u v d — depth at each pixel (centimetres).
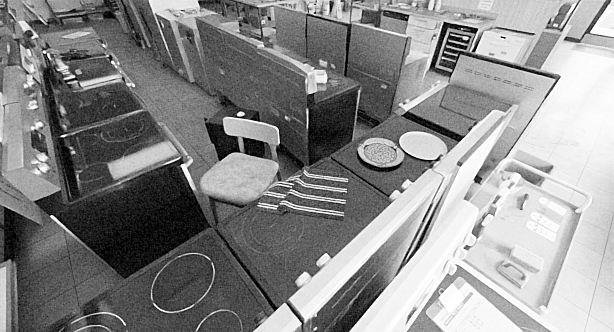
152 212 158.8
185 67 420.3
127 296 93.4
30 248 206.3
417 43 488.5
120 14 640.8
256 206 125.5
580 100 414.7
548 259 113.5
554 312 176.0
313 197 129.9
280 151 304.6
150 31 509.3
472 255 114.5
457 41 452.9
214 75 347.7
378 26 566.1
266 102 255.5
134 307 90.6
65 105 196.9
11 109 140.8
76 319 87.5
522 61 430.7
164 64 506.0
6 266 115.1
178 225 177.8
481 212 117.7
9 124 129.7
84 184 134.9
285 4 789.2
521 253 111.8
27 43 236.3
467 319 88.8
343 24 294.2
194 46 363.8
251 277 103.4
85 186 133.8
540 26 395.9
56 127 174.3
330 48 325.3
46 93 210.4
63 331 84.8
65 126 175.4
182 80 451.0
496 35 392.5
